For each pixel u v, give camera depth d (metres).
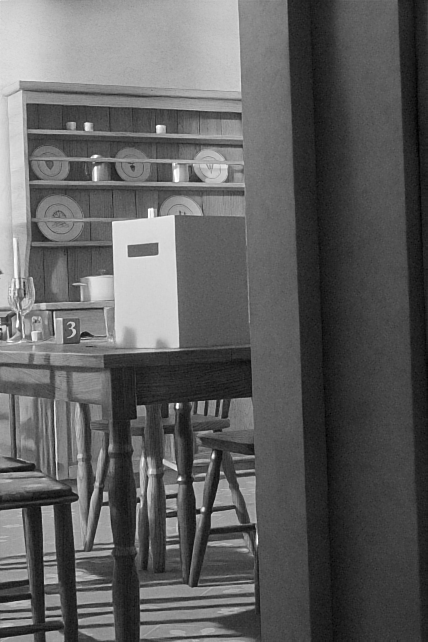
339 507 0.668
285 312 0.681
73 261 6.437
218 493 5.862
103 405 2.779
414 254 0.611
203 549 3.882
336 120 0.658
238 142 6.778
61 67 6.463
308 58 0.674
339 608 0.671
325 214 0.670
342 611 0.669
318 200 0.675
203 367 2.861
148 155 6.633
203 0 6.834
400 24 0.609
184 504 3.926
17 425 6.335
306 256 0.672
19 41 6.364
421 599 0.611
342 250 0.657
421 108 0.607
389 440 0.627
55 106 6.404
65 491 2.794
